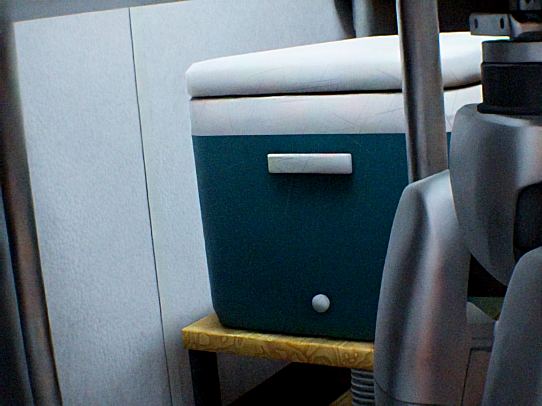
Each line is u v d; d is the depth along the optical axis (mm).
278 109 1297
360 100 1235
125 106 1527
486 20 605
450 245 697
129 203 1541
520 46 578
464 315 705
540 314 492
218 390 1467
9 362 1319
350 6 2185
